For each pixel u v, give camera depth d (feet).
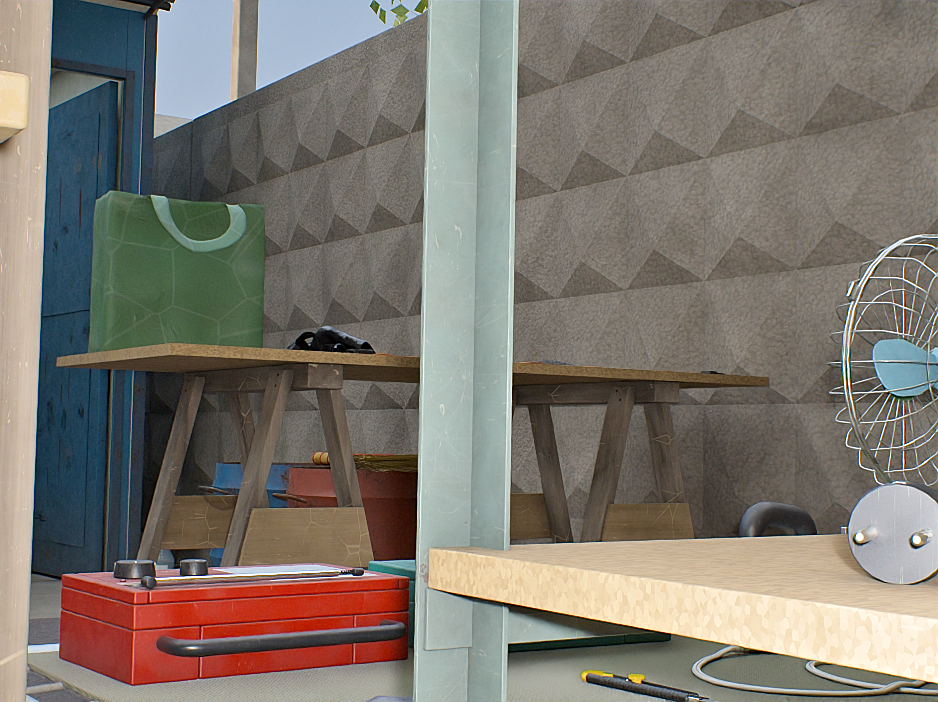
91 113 18.664
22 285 2.863
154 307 8.959
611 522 9.463
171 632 3.456
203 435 19.075
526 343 12.948
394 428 14.870
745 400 10.633
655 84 11.642
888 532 1.620
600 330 12.067
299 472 12.548
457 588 1.952
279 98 17.736
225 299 9.174
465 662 2.053
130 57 18.229
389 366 8.355
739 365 10.568
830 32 10.062
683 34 11.408
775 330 10.374
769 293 10.462
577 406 12.367
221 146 19.129
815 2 10.259
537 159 12.962
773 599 1.456
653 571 1.712
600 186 12.246
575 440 12.288
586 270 12.233
